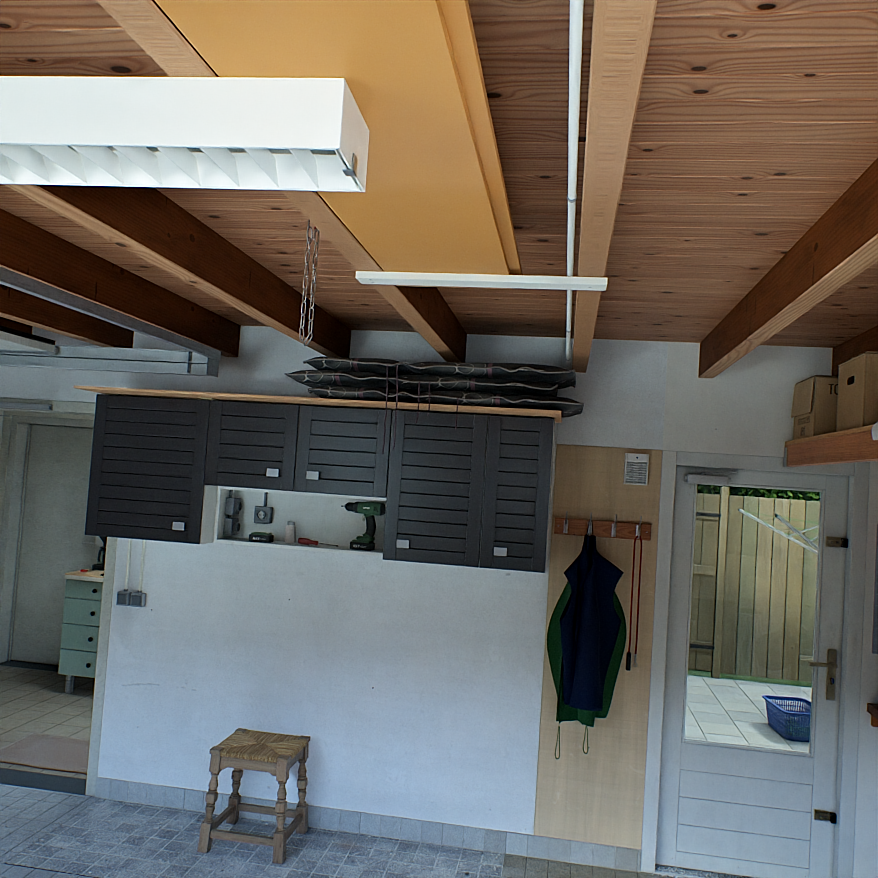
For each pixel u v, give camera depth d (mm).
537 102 1559
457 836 3990
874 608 3757
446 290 3187
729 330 3221
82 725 5405
